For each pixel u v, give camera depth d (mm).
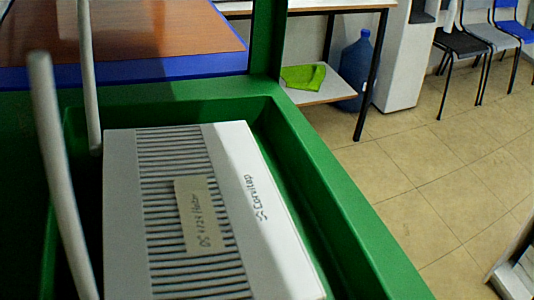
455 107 2272
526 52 2834
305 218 284
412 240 1348
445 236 1314
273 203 261
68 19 684
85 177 332
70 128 374
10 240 261
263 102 392
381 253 241
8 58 544
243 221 247
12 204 297
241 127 347
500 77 2598
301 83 2131
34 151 365
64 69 520
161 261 240
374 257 239
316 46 2414
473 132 1984
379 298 177
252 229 239
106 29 644
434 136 2014
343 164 1892
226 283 201
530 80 2491
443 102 2127
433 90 2506
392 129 2130
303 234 269
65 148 338
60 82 489
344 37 2431
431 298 189
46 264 207
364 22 2421
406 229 1416
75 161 351
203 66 533
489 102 2272
